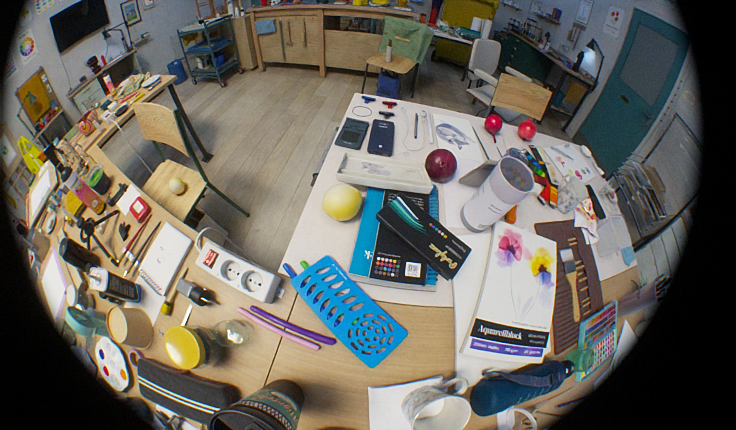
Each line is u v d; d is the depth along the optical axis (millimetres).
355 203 366
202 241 326
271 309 254
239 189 1240
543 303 200
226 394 98
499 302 232
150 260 250
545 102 875
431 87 2414
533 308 200
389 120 654
